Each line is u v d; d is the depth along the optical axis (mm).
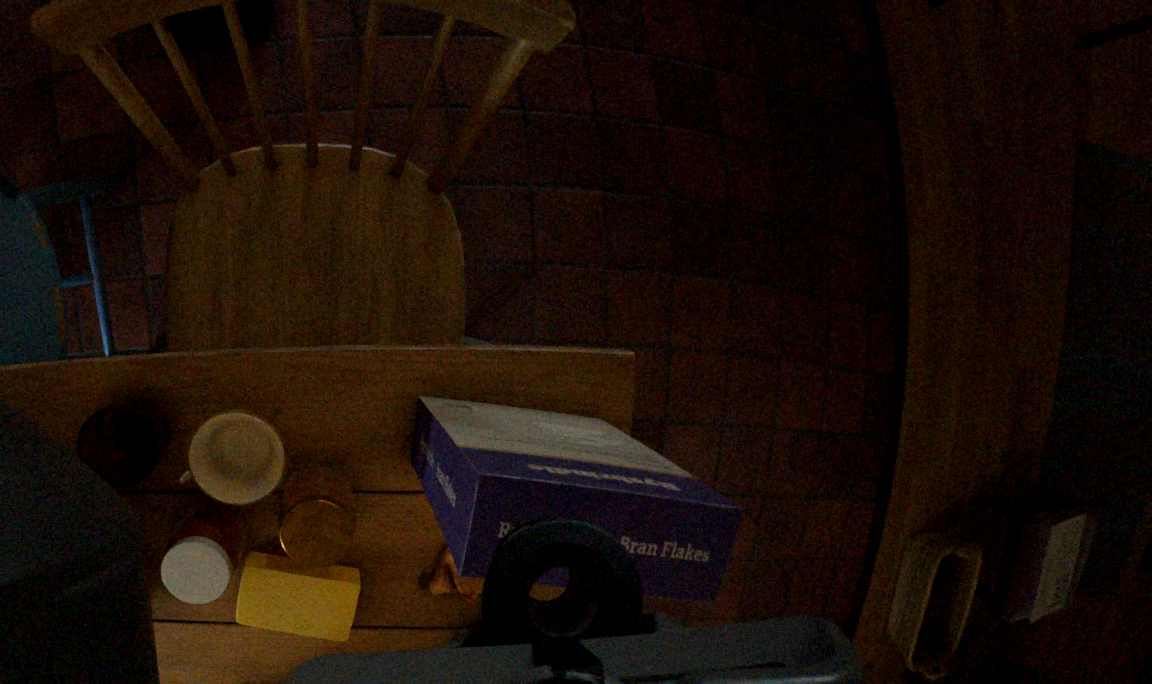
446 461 446
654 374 1089
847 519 993
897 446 871
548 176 1024
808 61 654
